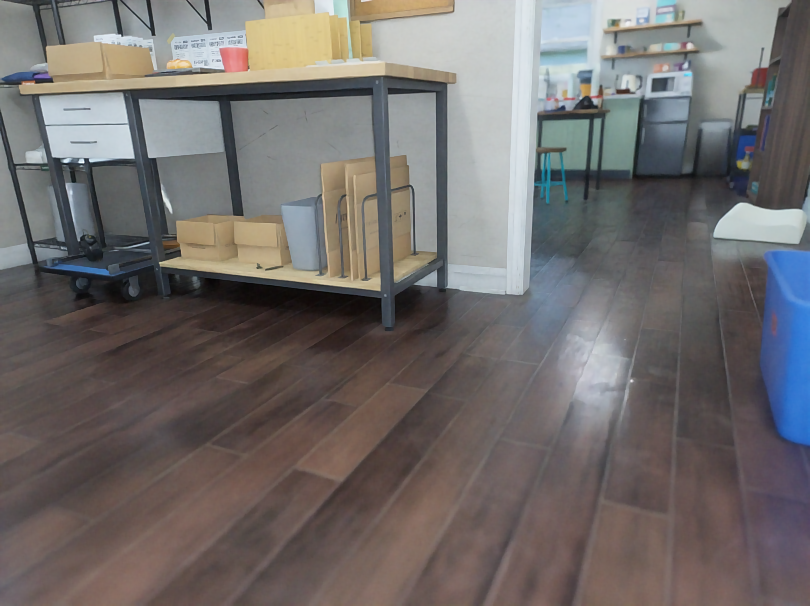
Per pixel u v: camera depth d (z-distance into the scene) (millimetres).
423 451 1336
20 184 3226
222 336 2095
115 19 2939
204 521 1125
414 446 1357
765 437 1362
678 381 1651
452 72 2336
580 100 5120
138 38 2794
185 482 1248
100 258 2634
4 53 3089
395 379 1709
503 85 2267
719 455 1295
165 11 2844
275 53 2219
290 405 1570
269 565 1009
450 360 1832
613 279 2677
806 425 1305
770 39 6275
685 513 1112
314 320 2236
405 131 2495
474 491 1189
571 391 1607
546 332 2047
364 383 1689
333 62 1897
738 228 3387
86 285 2695
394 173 2299
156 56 2948
